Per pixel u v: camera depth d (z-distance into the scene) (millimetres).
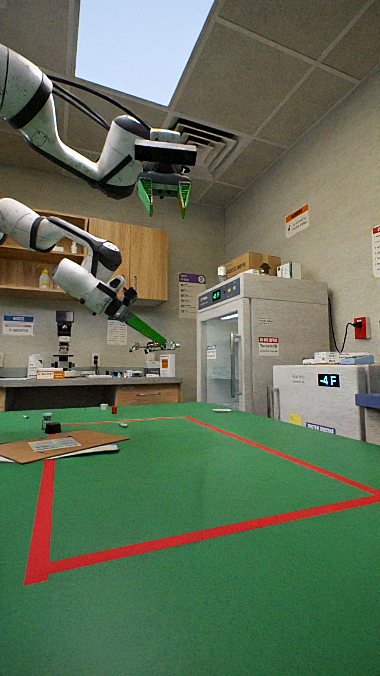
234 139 2433
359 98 1919
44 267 2668
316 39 1656
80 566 346
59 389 2647
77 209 2831
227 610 284
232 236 3235
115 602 294
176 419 1273
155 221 3099
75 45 1673
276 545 385
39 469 667
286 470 657
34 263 2642
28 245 1021
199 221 3282
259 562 352
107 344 2824
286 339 1857
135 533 413
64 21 1570
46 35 1636
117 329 2868
